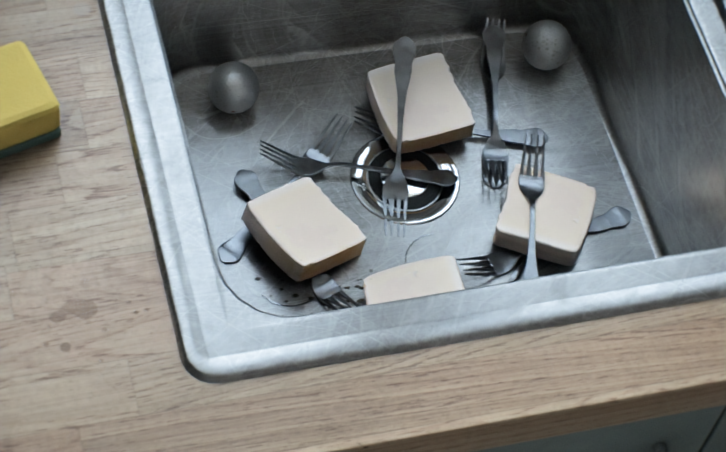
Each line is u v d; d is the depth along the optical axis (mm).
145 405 1232
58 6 1402
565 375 1283
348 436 1238
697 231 1500
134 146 1339
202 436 1225
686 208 1514
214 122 1584
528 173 1562
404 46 1571
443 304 1299
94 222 1303
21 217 1299
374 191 1565
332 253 1493
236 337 1265
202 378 1246
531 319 1299
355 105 1611
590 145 1618
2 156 1319
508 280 1525
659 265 1338
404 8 1621
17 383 1230
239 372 1250
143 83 1370
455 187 1576
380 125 1584
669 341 1307
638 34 1563
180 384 1244
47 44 1381
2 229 1292
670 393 1290
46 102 1306
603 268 1331
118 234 1301
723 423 1404
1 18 1389
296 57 1630
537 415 1265
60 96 1358
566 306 1308
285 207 1511
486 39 1647
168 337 1262
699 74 1469
